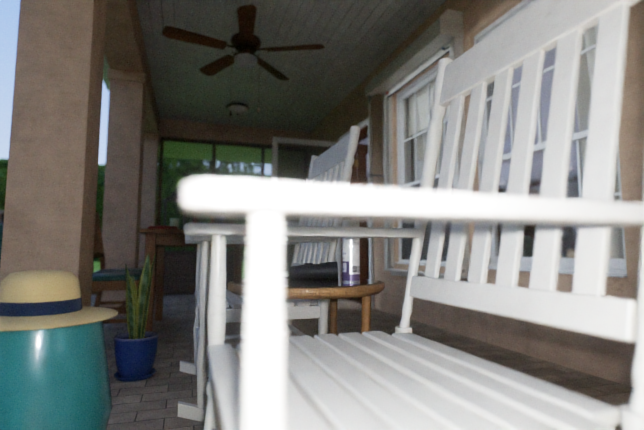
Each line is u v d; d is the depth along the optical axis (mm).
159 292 3623
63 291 977
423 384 602
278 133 6934
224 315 845
